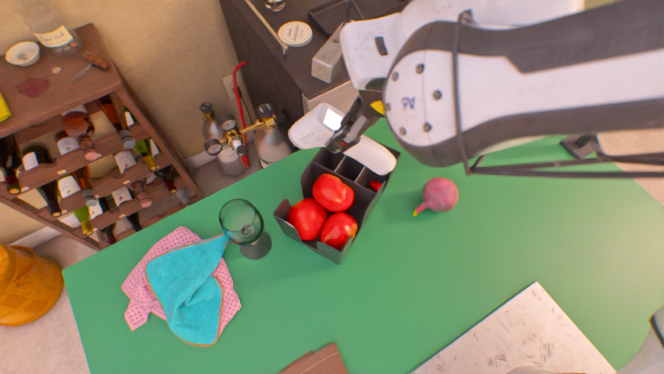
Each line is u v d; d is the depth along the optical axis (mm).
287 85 1026
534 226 734
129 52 1229
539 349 621
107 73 998
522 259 702
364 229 731
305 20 1052
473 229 731
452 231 729
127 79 1300
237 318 653
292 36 1009
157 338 638
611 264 698
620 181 781
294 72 959
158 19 1197
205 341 630
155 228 732
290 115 1170
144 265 667
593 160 230
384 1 1086
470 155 231
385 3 1082
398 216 744
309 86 937
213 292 653
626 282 682
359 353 627
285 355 625
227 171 1801
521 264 698
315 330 644
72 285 680
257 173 790
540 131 191
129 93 1284
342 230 639
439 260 702
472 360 613
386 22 351
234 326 647
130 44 1210
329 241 642
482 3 272
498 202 758
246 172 1855
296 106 1054
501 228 732
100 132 1408
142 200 1400
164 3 1168
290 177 786
